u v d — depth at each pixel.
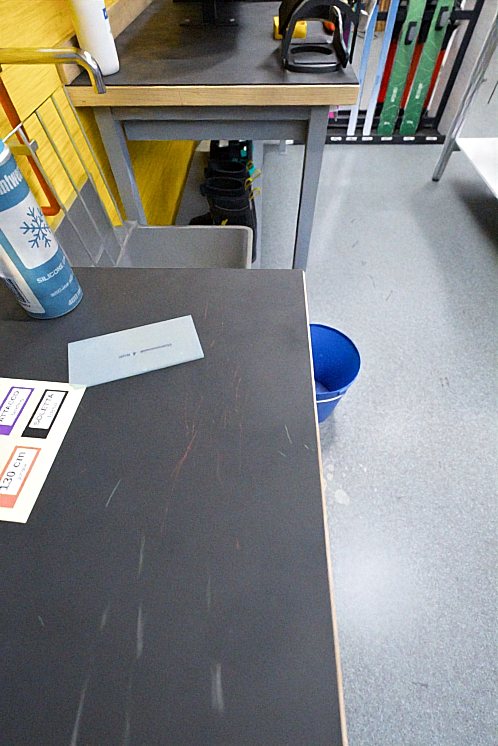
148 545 0.255
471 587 0.958
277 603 0.234
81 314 0.395
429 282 1.687
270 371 0.345
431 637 0.896
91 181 0.764
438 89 2.654
